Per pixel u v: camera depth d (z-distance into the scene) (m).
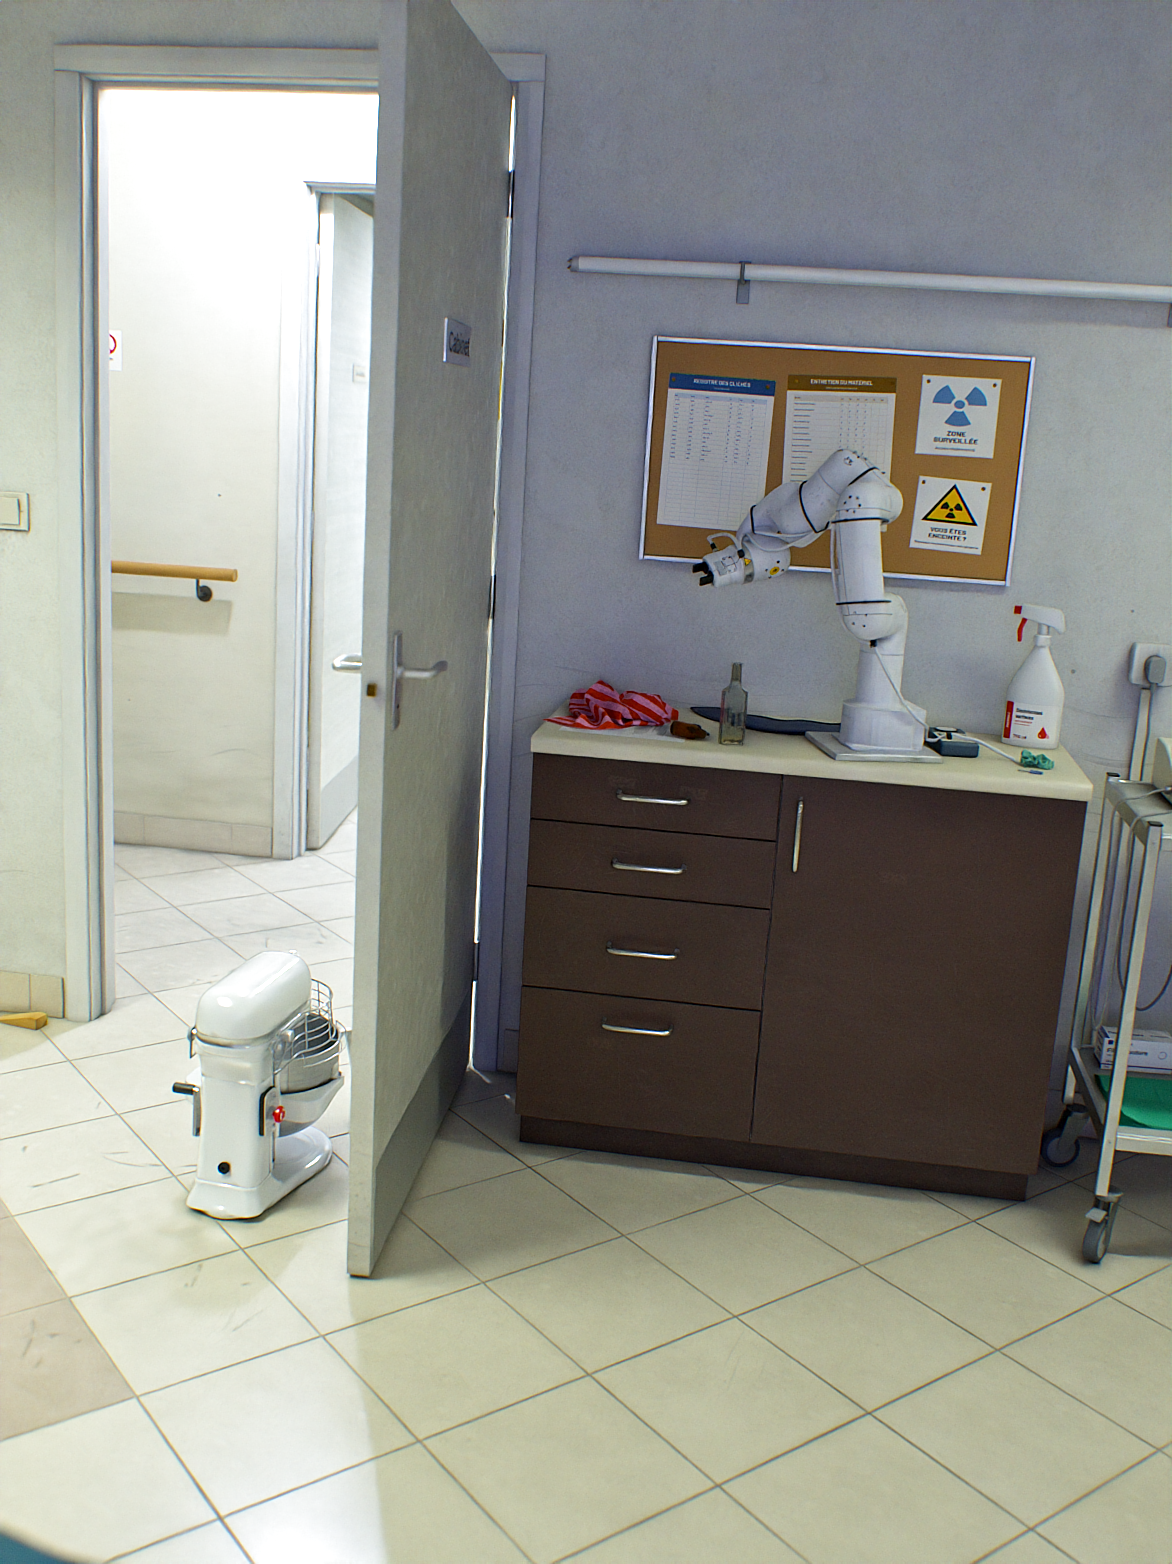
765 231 2.950
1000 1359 2.425
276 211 4.458
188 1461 2.077
